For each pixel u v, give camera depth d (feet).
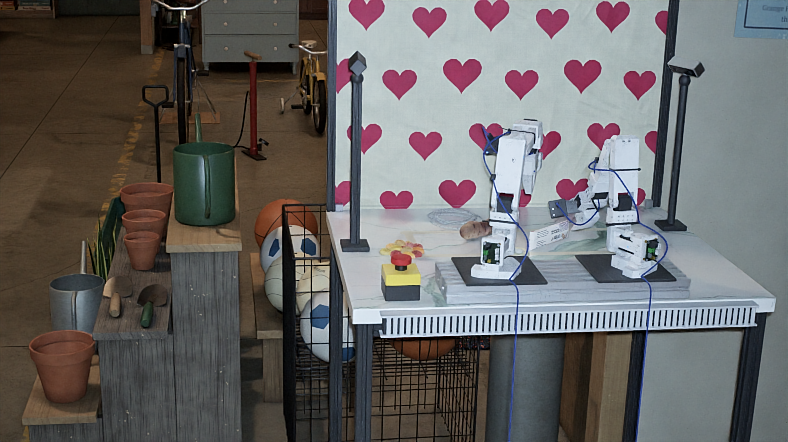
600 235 8.484
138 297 10.462
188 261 9.654
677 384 10.088
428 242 8.217
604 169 7.218
